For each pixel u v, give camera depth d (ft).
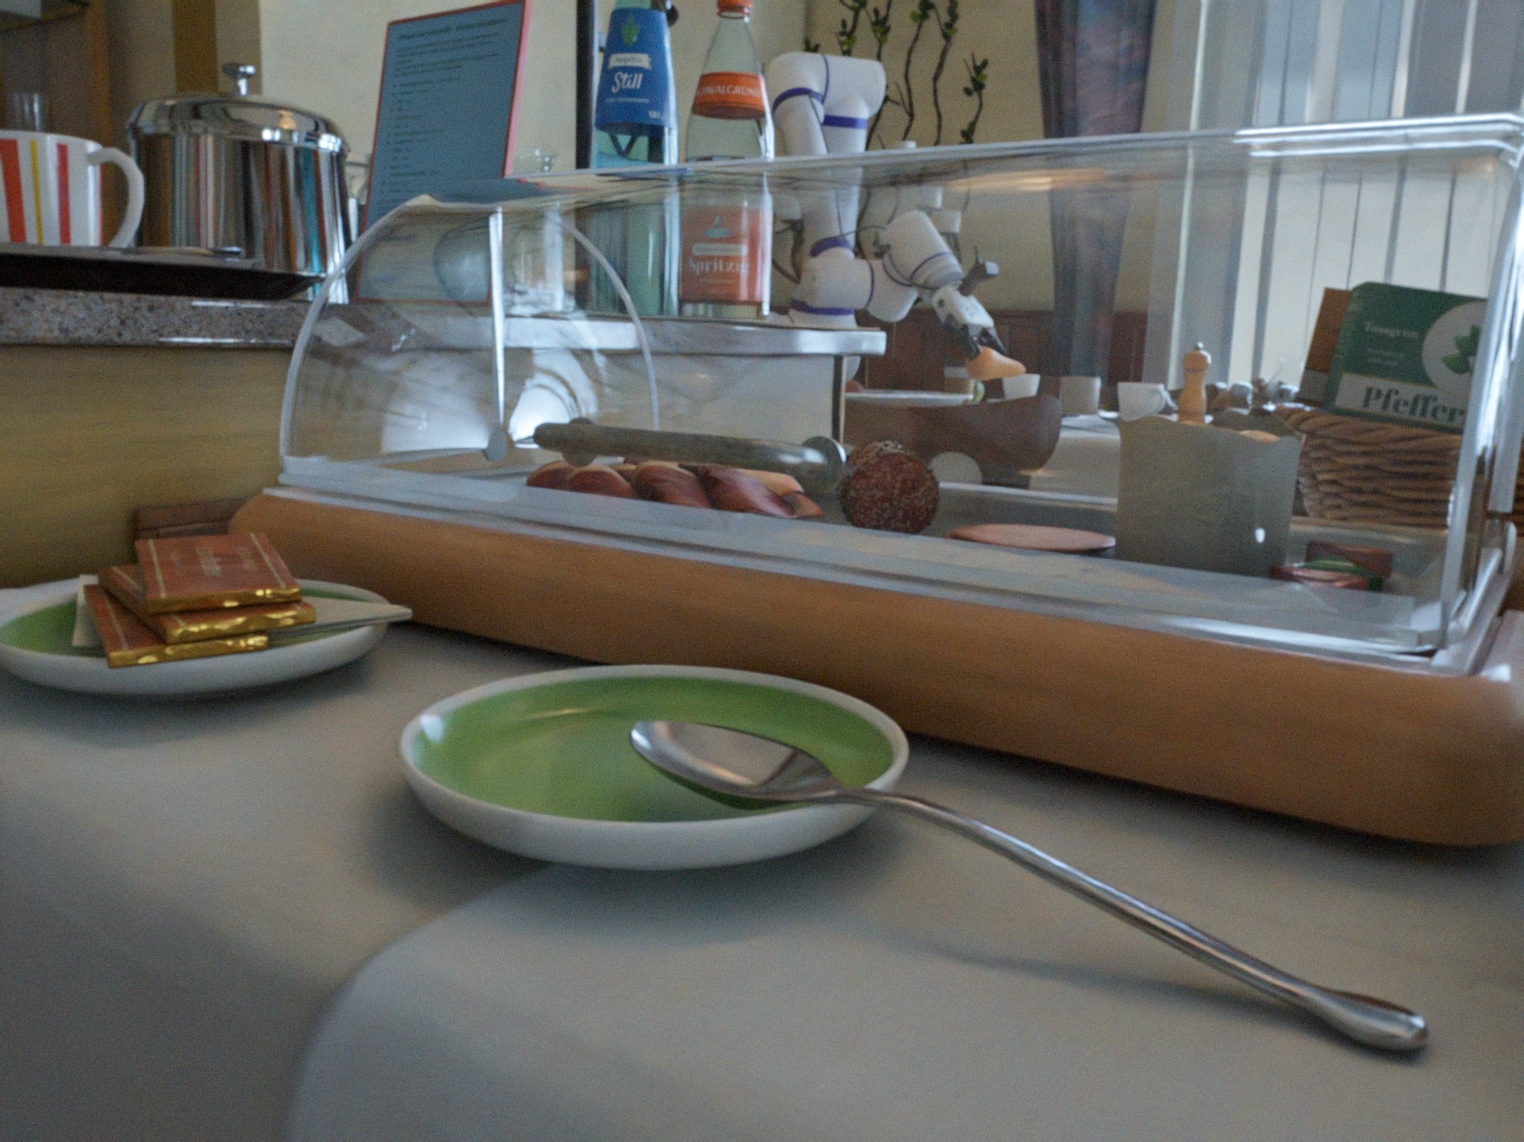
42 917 1.080
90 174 2.900
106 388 2.236
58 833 1.126
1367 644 1.225
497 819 0.972
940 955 0.914
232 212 3.436
